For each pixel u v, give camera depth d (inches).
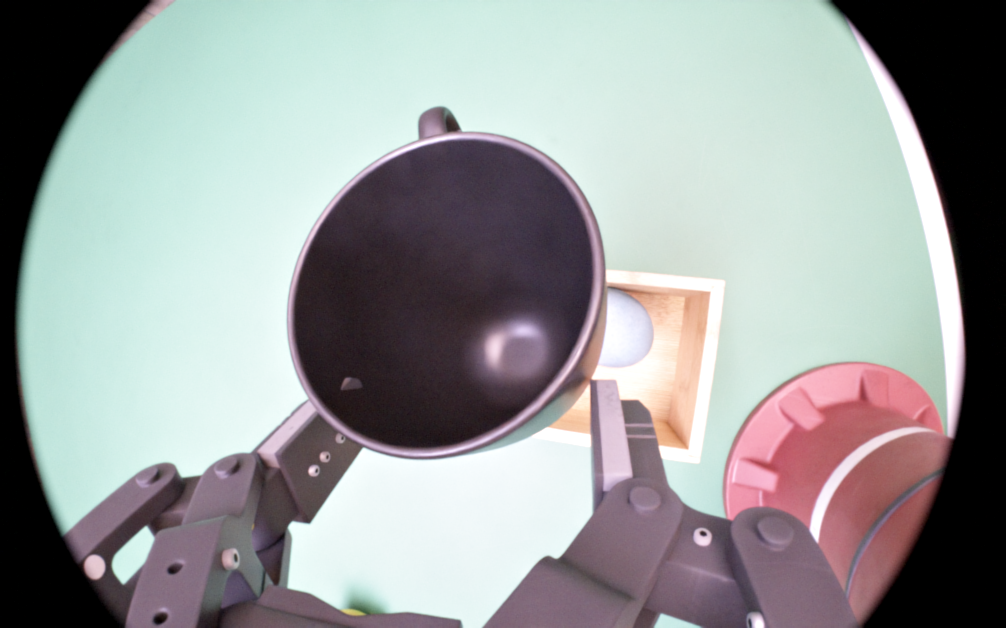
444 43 15.01
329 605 2.15
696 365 10.78
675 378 13.06
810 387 12.16
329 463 4.14
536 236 5.61
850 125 11.84
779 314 12.69
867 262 11.94
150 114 18.84
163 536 2.32
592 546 2.28
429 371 6.56
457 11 14.84
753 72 12.53
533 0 14.16
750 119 12.65
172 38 18.51
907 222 11.51
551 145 14.22
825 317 12.34
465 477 15.35
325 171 16.34
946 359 11.35
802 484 10.57
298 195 16.67
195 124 18.02
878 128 11.58
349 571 16.71
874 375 11.55
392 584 16.25
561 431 11.17
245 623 2.01
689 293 11.46
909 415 11.35
